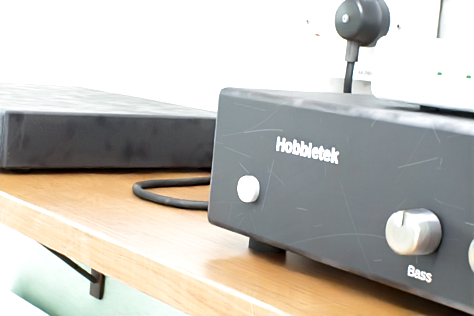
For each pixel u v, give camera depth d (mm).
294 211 490
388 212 439
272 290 457
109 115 770
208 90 982
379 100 540
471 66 435
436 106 454
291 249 493
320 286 473
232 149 530
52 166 747
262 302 435
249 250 541
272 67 902
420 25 727
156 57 1058
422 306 452
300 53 871
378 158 444
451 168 410
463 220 405
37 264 1284
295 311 424
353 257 456
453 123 412
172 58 1033
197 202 651
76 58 1202
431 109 478
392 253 437
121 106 852
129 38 1102
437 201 416
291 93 528
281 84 892
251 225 517
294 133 490
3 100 801
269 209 505
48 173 756
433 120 420
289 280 480
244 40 935
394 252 436
